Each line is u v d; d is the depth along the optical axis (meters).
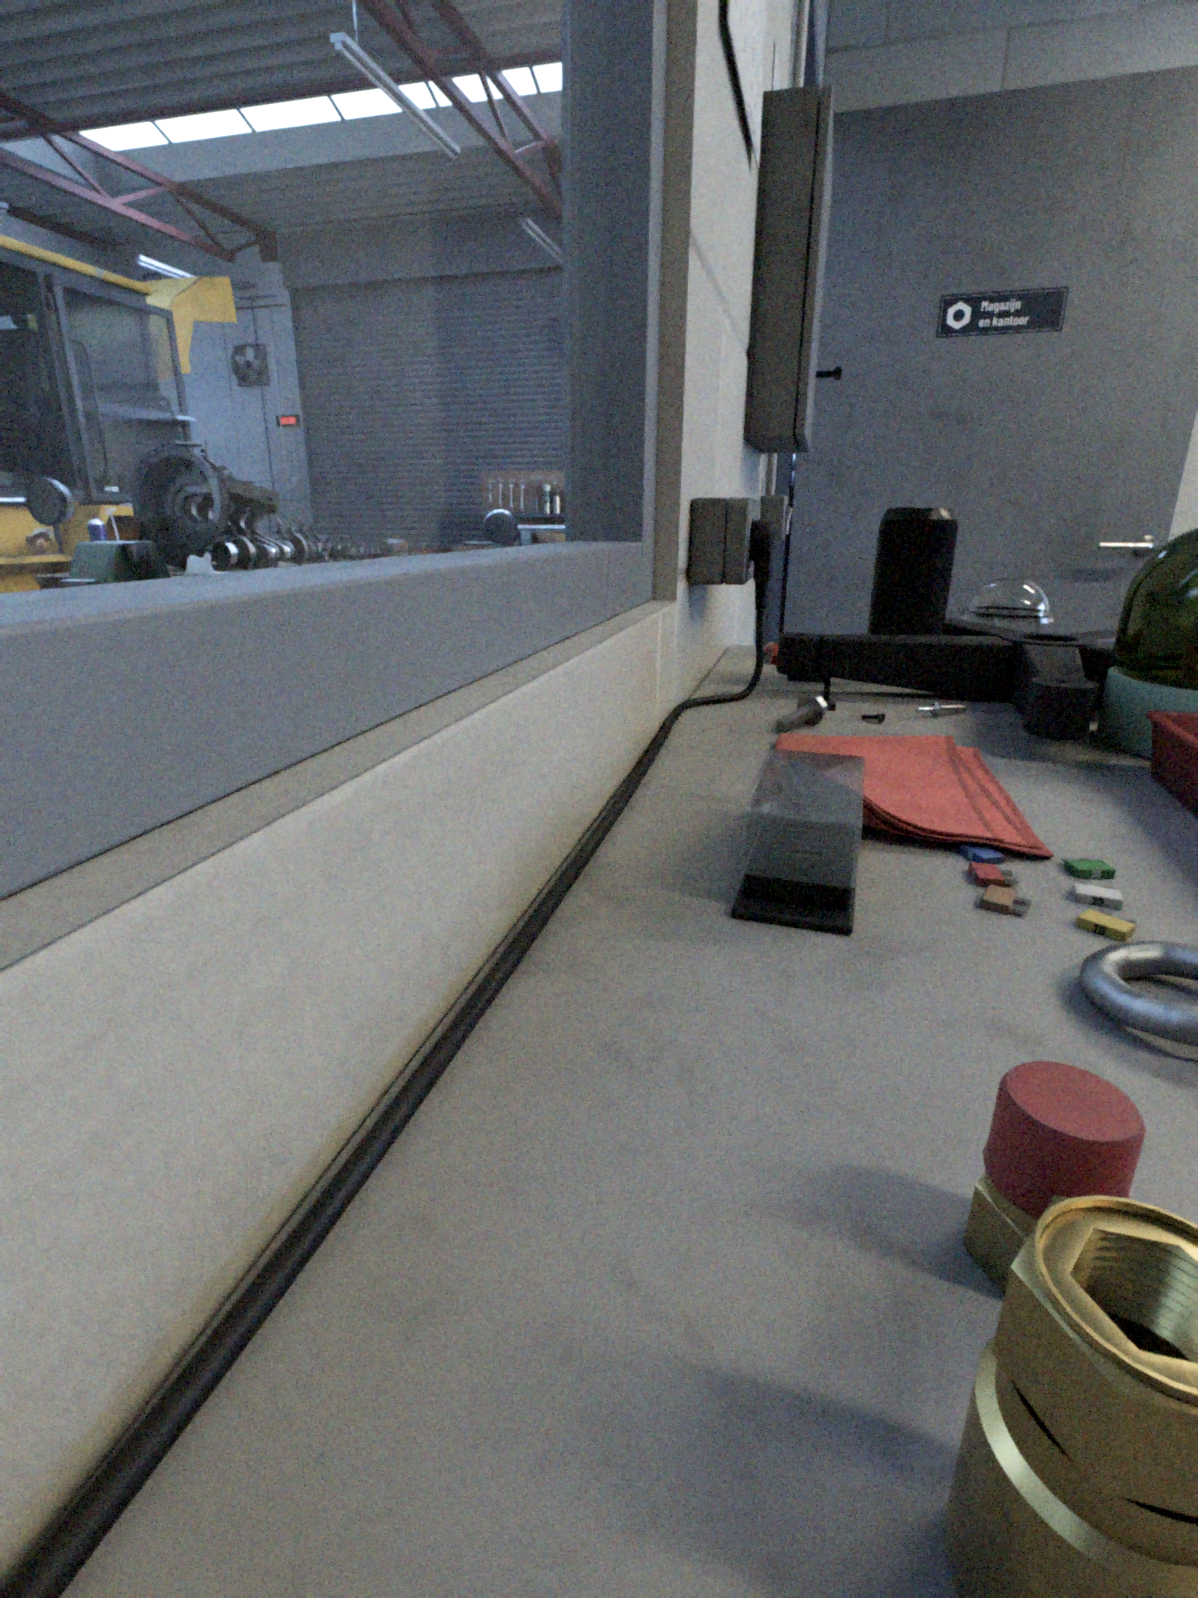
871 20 2.159
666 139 0.593
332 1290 0.186
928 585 0.847
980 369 2.142
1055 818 0.480
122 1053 0.153
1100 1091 0.181
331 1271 0.191
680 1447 0.155
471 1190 0.214
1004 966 0.321
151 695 0.177
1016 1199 0.178
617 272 0.585
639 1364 0.170
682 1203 0.210
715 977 0.313
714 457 0.840
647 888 0.388
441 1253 0.196
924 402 2.202
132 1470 0.145
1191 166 1.898
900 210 2.089
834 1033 0.279
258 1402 0.163
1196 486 2.285
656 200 0.581
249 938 0.186
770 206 1.000
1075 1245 0.118
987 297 2.090
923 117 2.017
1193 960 0.301
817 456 2.321
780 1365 0.170
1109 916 0.351
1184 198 1.919
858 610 2.414
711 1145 0.229
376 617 0.264
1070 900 0.377
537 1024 0.284
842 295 2.183
